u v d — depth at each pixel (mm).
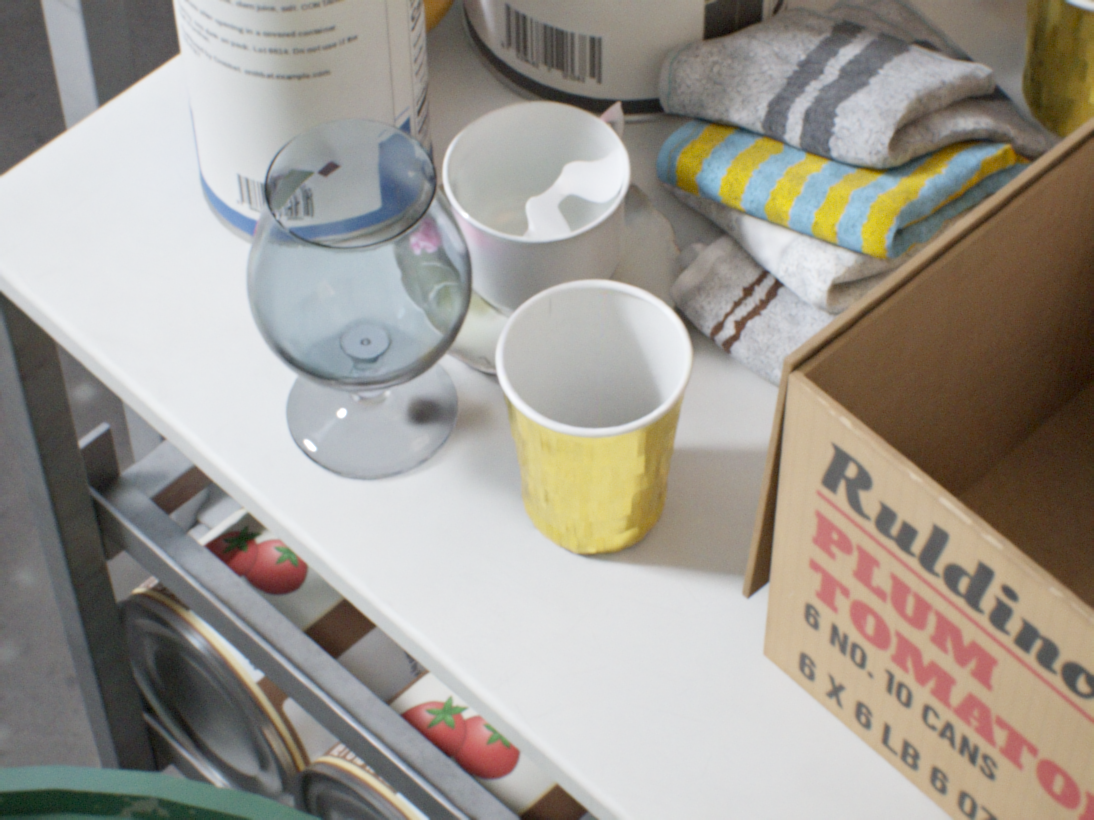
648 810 1091
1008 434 1174
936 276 1023
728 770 1101
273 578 1534
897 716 1072
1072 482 1179
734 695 1122
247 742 1553
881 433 1074
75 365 2568
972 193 1234
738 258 1232
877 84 1243
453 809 1328
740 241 1236
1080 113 1285
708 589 1153
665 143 1245
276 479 1188
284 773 1535
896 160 1214
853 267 1205
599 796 1096
